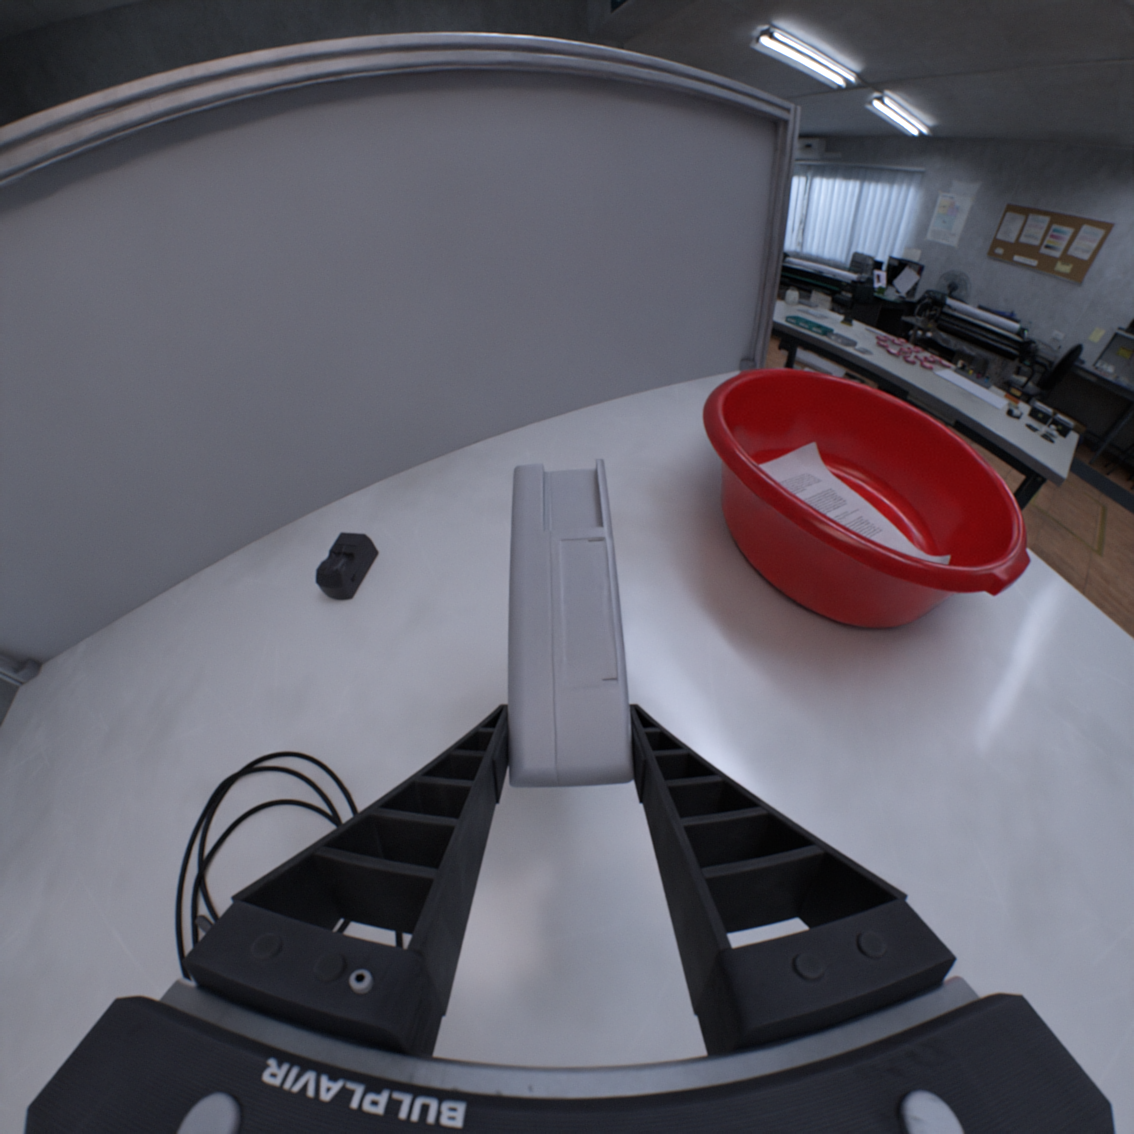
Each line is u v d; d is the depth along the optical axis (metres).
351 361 0.433
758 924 0.055
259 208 0.250
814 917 0.052
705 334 0.672
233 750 0.294
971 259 2.510
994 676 0.276
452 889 0.055
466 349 0.504
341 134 0.238
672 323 0.624
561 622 0.135
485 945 0.198
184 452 0.370
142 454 0.333
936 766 0.237
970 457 0.325
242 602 0.428
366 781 0.283
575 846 0.247
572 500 0.167
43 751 0.261
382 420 0.513
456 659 0.362
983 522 0.298
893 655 0.317
